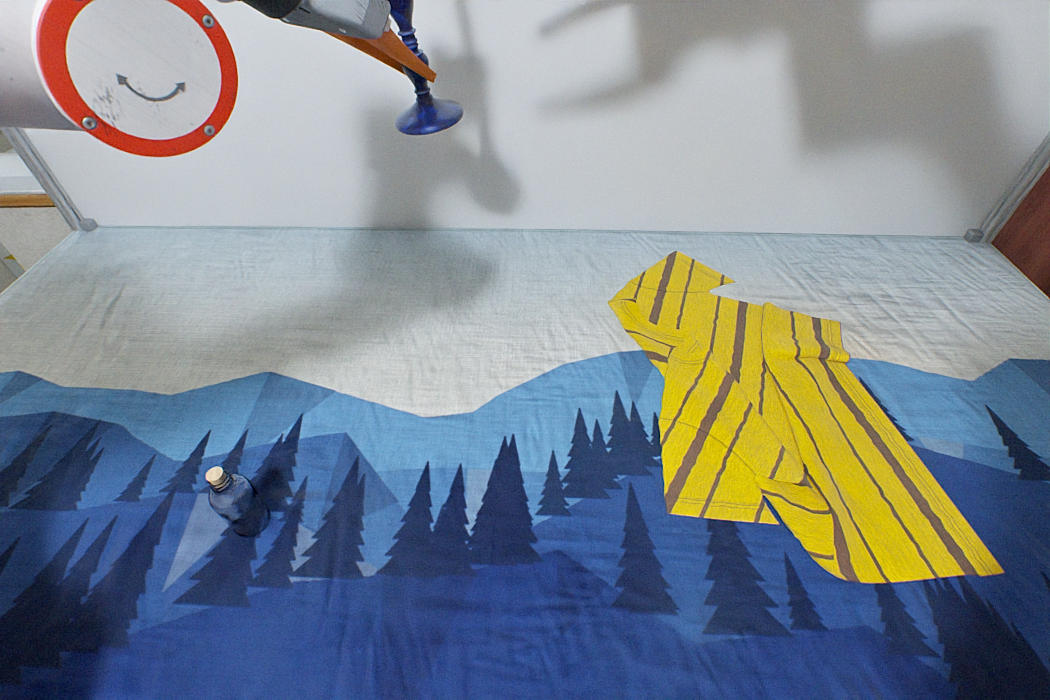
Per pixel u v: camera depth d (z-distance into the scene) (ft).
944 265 2.811
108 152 2.872
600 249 2.956
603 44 2.384
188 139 0.847
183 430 2.104
